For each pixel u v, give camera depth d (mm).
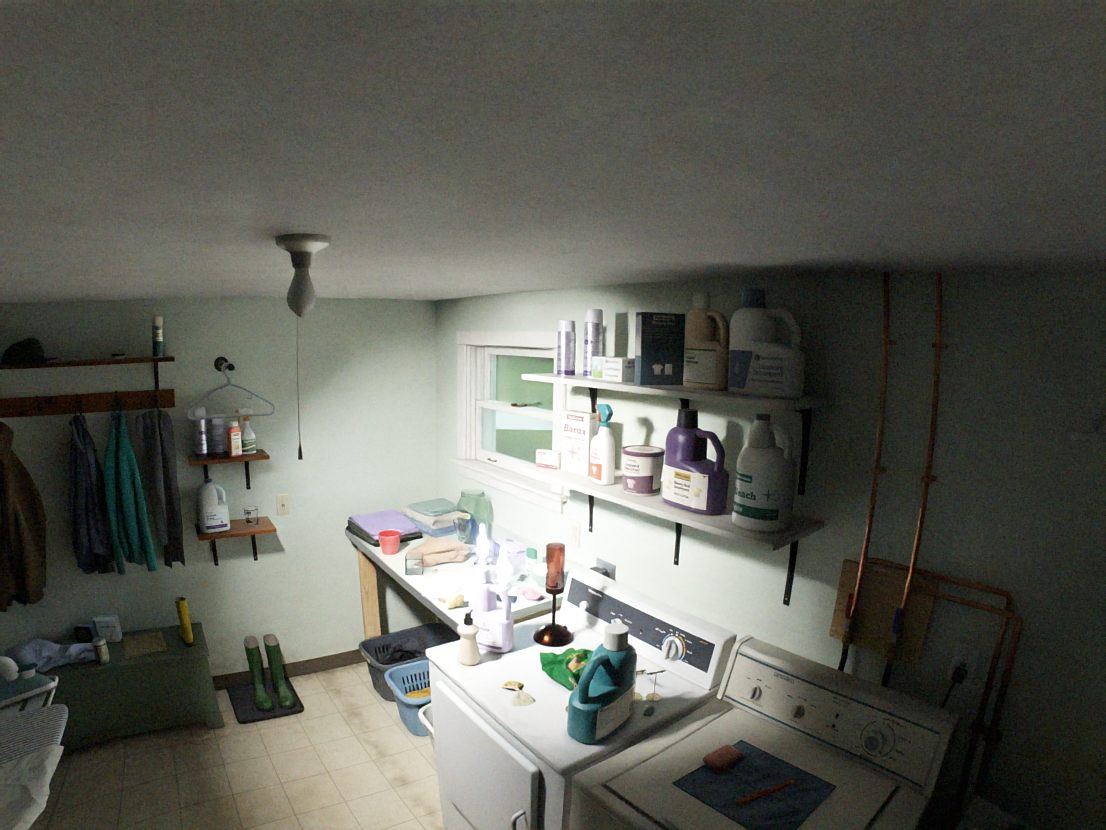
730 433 1820
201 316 2639
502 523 2944
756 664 1501
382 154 610
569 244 1270
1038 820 1051
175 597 2659
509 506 2882
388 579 3395
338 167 650
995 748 1104
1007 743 1085
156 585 2595
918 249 965
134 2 257
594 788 1202
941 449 1257
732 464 1819
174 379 2592
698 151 579
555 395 2508
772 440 1513
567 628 1988
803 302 1574
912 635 1291
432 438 3476
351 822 1981
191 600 2712
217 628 2803
